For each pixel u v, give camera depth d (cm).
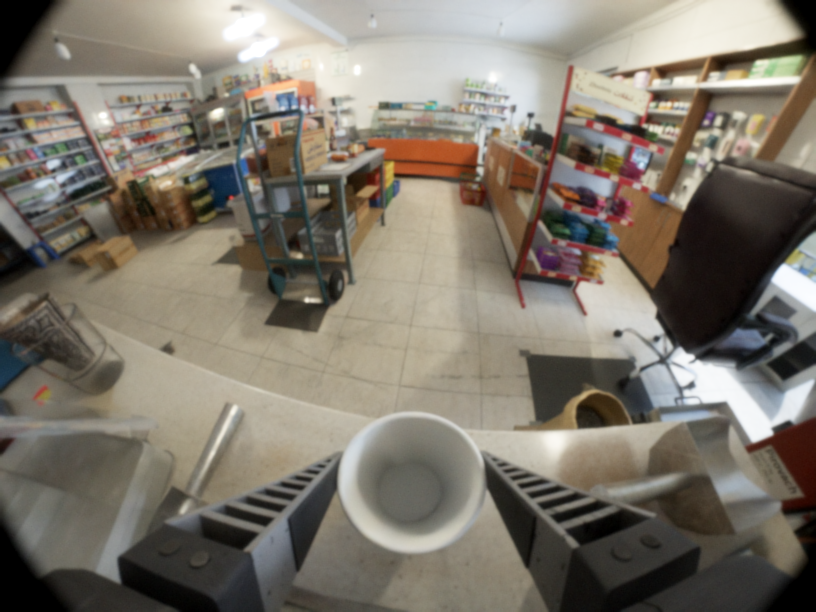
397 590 9.9
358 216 200.2
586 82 83.3
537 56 349.4
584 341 139.1
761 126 72.7
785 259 35.5
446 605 9.2
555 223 127.7
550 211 134.7
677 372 115.6
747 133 83.1
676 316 82.7
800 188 28.5
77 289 155.0
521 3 193.6
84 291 153.1
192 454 14.7
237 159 92.1
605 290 182.1
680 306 80.4
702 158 122.1
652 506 12.2
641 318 156.7
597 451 16.7
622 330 134.7
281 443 17.3
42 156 159.1
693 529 8.6
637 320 154.8
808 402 19.3
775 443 15.5
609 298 174.0
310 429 18.6
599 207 109.6
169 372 20.3
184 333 128.1
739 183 46.8
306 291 165.7
